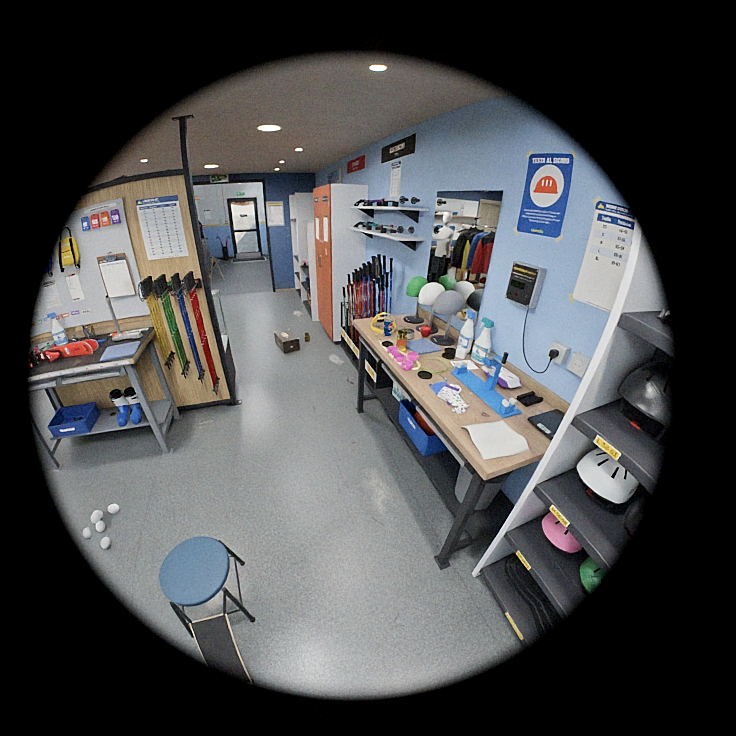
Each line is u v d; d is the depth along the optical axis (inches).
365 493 75.74
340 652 44.99
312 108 65.74
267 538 64.20
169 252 75.53
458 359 67.39
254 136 92.26
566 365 48.52
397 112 67.95
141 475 77.39
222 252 393.22
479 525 59.45
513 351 60.40
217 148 106.28
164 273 78.31
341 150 122.71
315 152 127.24
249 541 63.30
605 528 32.04
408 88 50.88
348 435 94.77
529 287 51.39
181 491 73.91
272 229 219.81
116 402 81.49
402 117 72.08
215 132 81.65
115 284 73.44
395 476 80.70
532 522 47.49
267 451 88.03
